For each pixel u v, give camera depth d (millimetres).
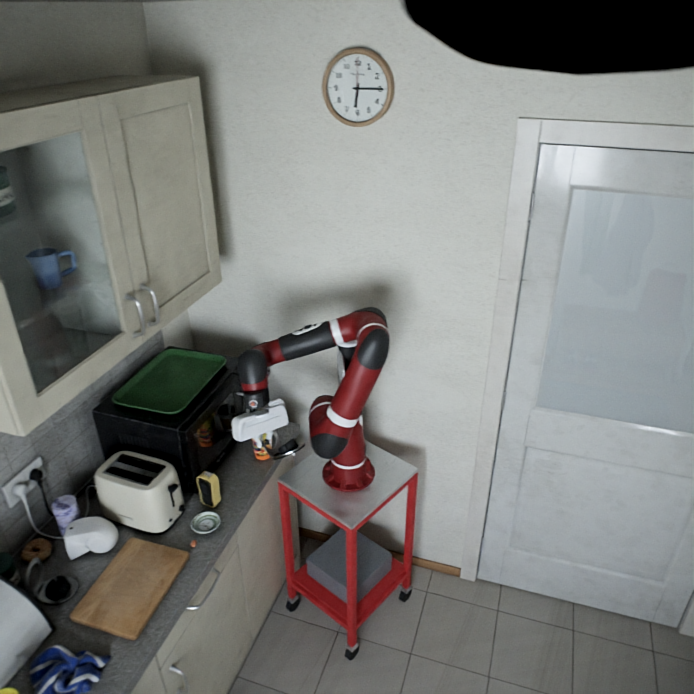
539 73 1773
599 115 1773
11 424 1425
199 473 2086
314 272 2357
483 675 2449
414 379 2440
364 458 2293
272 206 2280
